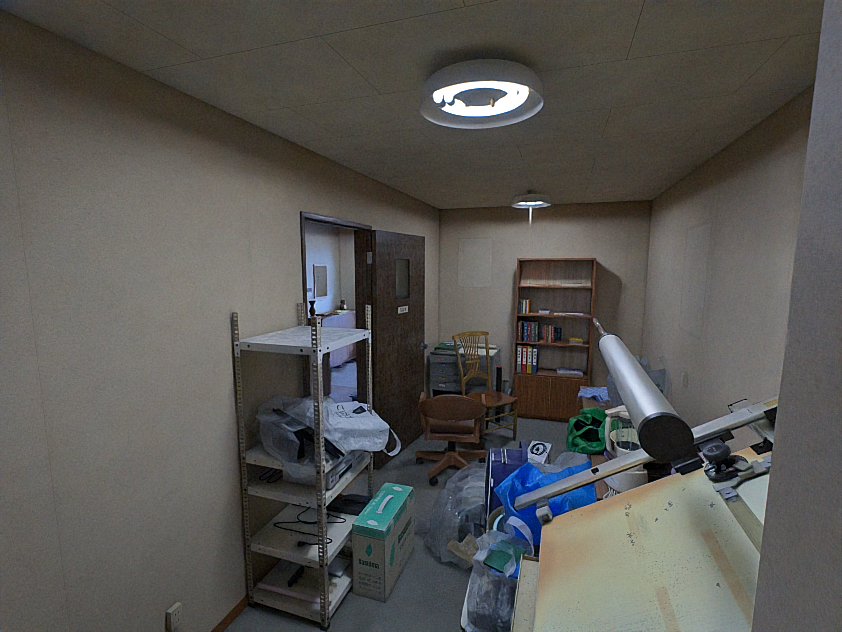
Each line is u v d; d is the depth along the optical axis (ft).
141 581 5.202
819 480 0.870
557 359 16.004
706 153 8.396
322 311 23.122
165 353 5.383
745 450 4.215
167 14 3.767
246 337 6.766
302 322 8.080
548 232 15.608
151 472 5.267
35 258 4.012
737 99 5.664
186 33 4.077
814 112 0.947
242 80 5.115
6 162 3.773
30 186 3.950
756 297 6.403
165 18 3.829
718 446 4.070
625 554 3.769
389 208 12.058
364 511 7.475
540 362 16.225
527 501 5.229
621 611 3.227
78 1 3.584
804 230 0.965
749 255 6.708
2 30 3.707
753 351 6.422
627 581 3.469
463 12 3.727
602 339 4.128
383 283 11.269
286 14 3.763
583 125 6.732
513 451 7.278
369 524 7.097
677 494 4.150
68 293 4.294
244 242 6.633
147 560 5.267
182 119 5.473
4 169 3.762
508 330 16.538
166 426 5.443
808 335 0.931
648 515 4.091
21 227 3.898
